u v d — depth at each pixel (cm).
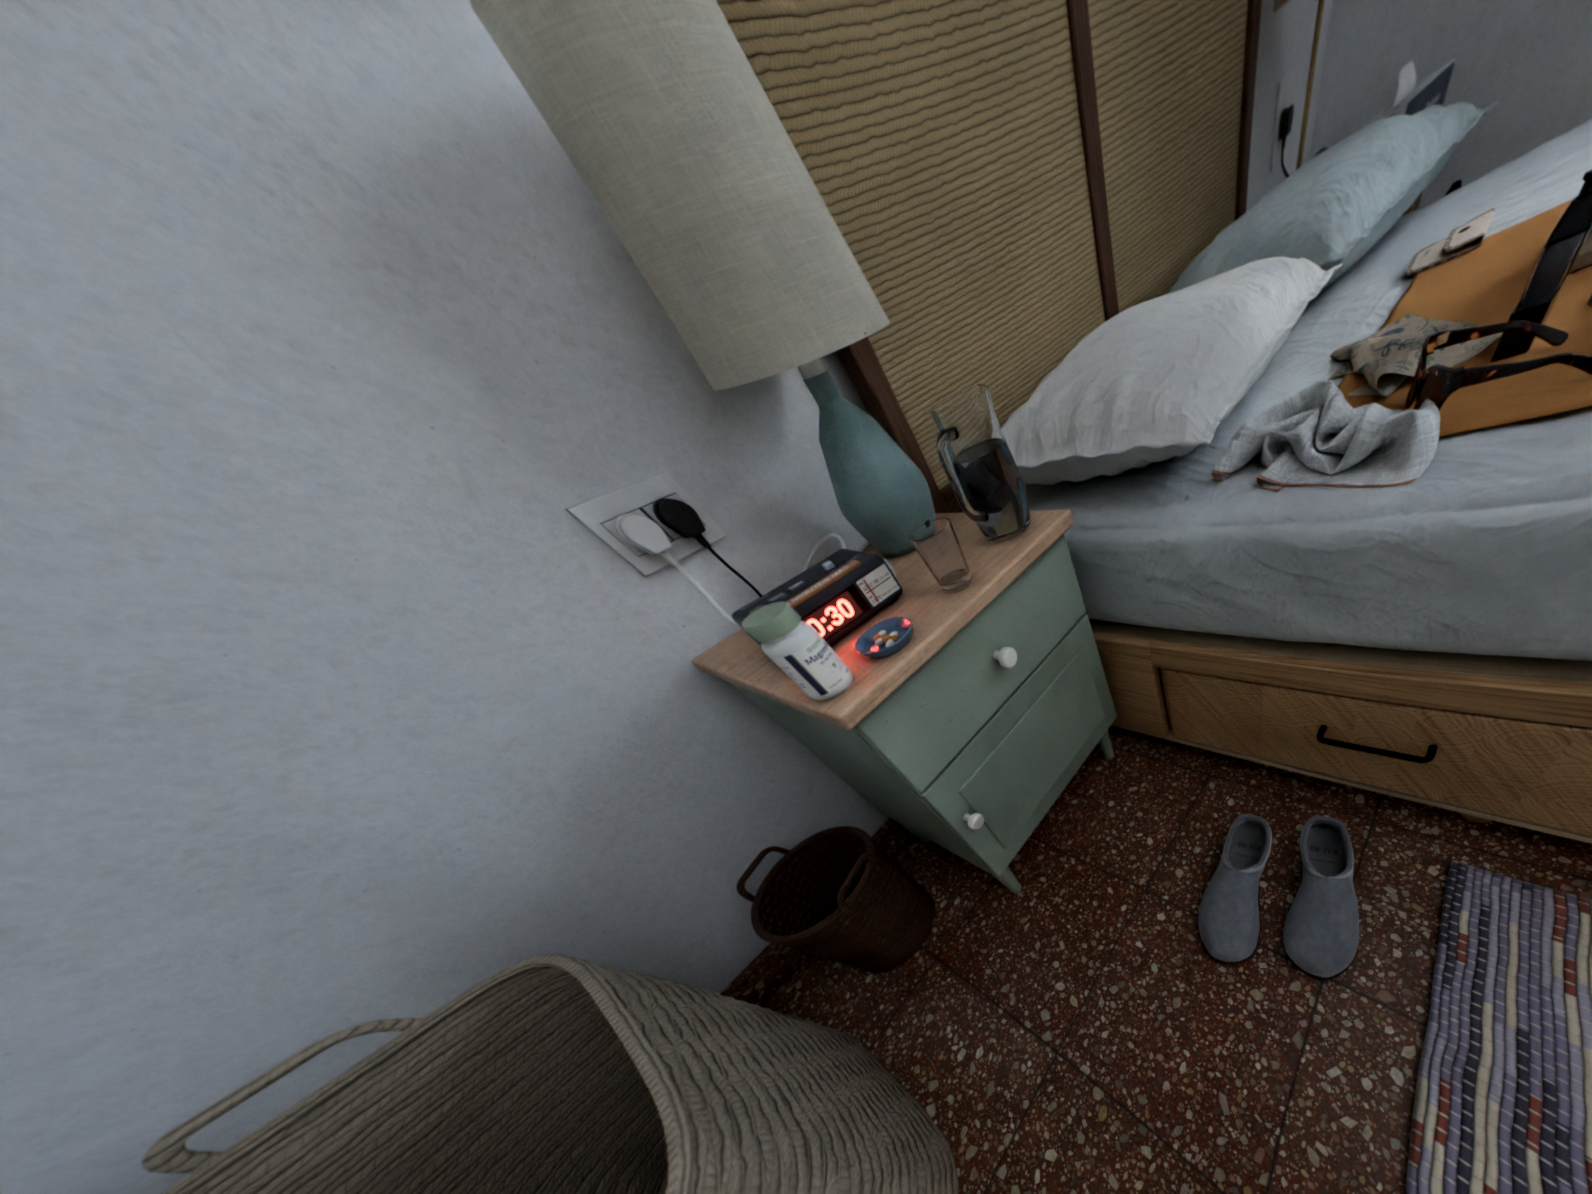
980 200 82.7
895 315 75.5
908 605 60.7
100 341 45.1
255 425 48.1
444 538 53.9
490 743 59.0
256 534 48.9
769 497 71.6
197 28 46.2
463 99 52.3
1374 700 67.2
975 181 81.5
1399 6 156.0
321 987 57.8
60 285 44.4
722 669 62.6
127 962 51.7
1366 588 58.5
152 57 45.5
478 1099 56.5
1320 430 59.9
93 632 46.8
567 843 65.7
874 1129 56.6
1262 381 89.2
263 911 54.2
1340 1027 65.2
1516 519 48.3
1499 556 50.5
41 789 47.6
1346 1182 56.8
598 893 69.6
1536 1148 55.0
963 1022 79.3
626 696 65.5
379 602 52.6
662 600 65.6
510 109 53.8
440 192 51.7
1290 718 77.3
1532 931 66.3
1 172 43.4
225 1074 56.7
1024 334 94.4
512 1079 57.6
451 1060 54.0
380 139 50.0
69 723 47.3
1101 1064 69.8
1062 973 79.8
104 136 44.8
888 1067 78.3
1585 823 65.8
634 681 65.6
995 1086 72.0
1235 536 62.6
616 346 59.0
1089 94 94.1
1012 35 82.6
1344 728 73.1
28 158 43.7
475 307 53.2
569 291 56.6
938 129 76.2
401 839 57.3
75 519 45.7
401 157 50.6
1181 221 123.6
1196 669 80.2
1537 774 63.5
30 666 46.1
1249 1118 61.9
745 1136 41.4
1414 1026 63.5
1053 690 77.0
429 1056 53.1
